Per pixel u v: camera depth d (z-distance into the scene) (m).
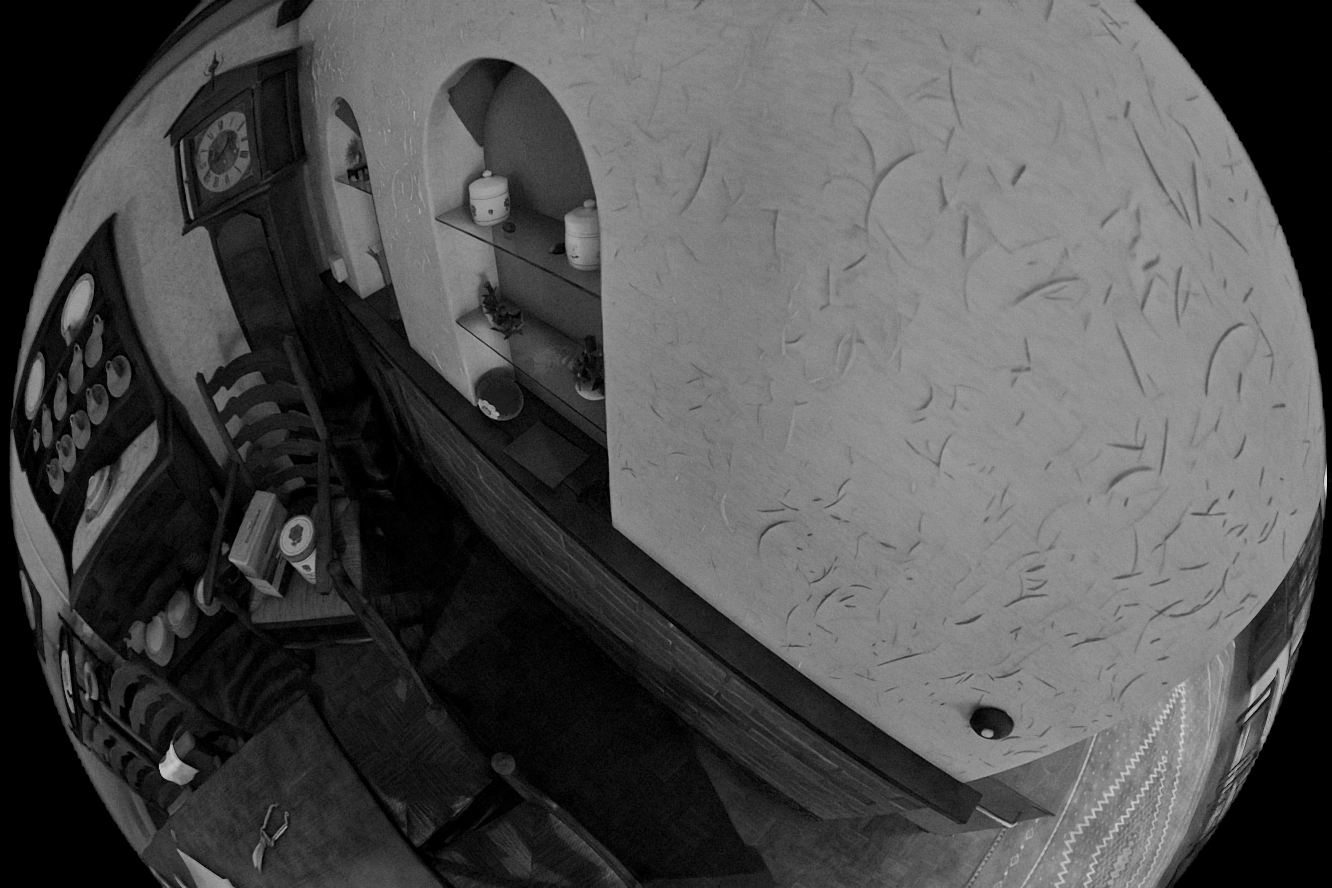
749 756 1.213
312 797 0.608
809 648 0.694
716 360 0.496
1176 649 0.230
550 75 0.388
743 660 0.770
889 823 1.240
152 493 0.907
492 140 0.690
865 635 0.581
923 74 0.200
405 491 2.004
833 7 0.200
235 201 0.803
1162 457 0.209
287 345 1.023
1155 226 0.141
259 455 1.215
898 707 0.619
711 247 0.414
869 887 1.080
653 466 0.696
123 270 0.655
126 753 0.356
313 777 0.639
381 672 1.499
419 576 1.763
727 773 1.391
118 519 0.765
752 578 0.689
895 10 0.175
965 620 0.443
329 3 0.503
